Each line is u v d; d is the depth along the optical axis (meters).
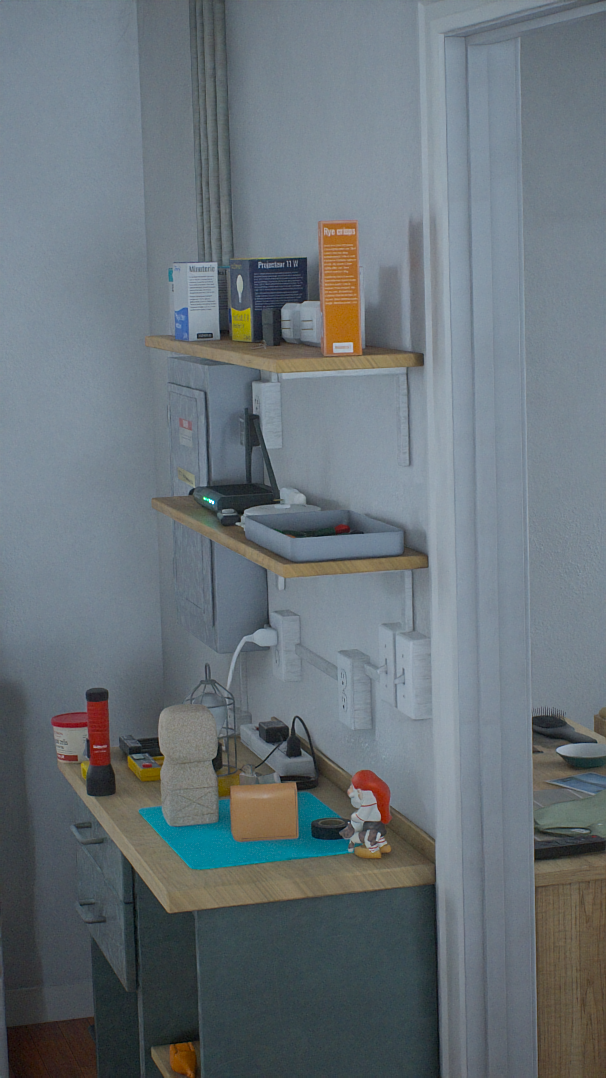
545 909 3.371
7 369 5.053
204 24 4.217
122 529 5.166
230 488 3.920
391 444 3.445
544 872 3.351
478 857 3.254
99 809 3.732
